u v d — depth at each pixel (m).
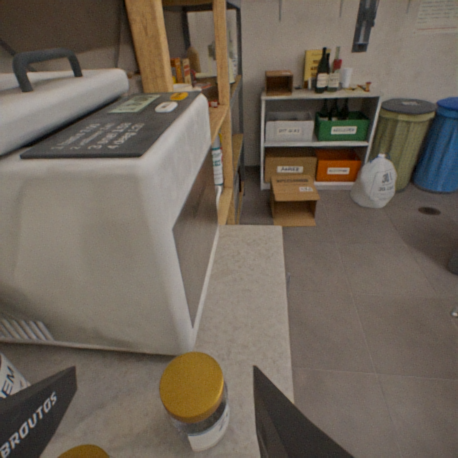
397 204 2.306
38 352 0.386
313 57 2.211
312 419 1.097
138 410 0.320
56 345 0.374
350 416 1.098
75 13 0.836
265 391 0.090
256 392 0.094
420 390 1.161
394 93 2.389
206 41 2.320
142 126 0.268
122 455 0.287
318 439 0.067
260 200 2.469
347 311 1.493
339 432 1.058
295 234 2.053
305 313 1.497
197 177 0.350
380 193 2.138
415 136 2.171
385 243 1.920
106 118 0.301
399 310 1.480
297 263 1.808
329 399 1.152
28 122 0.236
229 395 0.328
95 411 0.322
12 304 0.327
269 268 0.495
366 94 2.058
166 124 0.269
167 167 0.243
